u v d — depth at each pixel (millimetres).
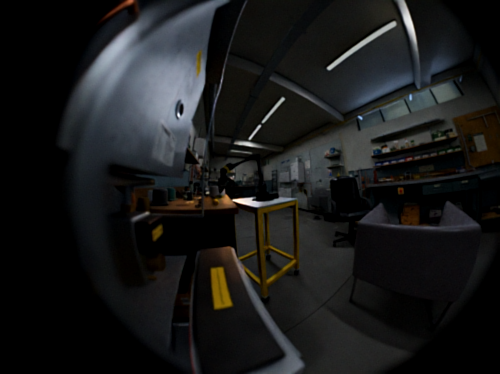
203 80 262
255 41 951
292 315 422
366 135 2126
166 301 68
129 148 53
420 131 1201
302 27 650
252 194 6615
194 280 144
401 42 601
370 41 785
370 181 2012
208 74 328
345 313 364
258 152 5856
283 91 1610
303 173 3725
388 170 1718
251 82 1387
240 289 141
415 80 1029
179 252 359
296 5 536
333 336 215
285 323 357
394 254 349
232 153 5797
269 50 1097
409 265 263
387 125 1732
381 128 1841
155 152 102
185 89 159
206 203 592
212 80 362
